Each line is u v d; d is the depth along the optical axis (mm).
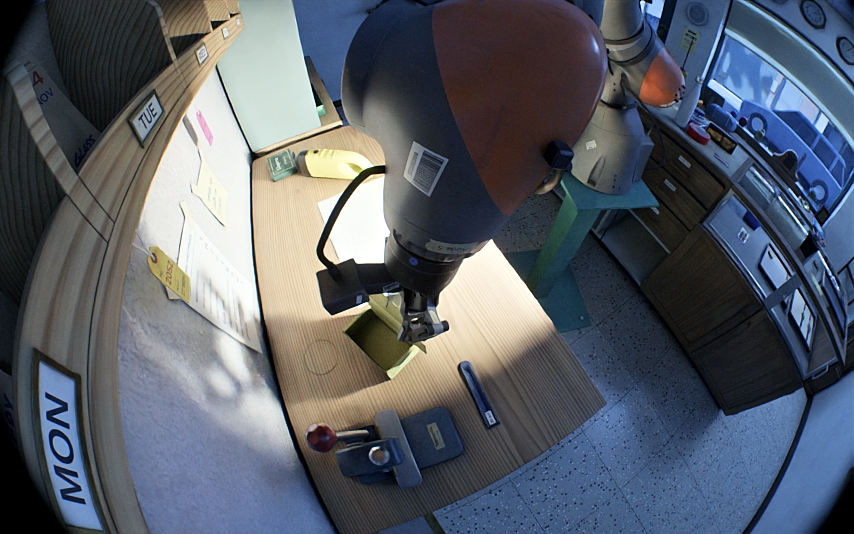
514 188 166
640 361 1241
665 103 511
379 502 303
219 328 315
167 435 131
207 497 126
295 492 263
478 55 113
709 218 923
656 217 1170
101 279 55
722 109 1861
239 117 683
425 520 843
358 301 264
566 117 128
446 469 338
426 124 138
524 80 115
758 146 1684
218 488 147
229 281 399
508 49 110
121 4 62
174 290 200
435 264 243
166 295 221
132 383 121
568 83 115
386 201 214
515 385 416
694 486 747
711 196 852
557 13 102
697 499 688
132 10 75
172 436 136
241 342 362
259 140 775
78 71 66
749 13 1055
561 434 363
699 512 628
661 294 1271
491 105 124
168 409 150
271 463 261
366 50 137
